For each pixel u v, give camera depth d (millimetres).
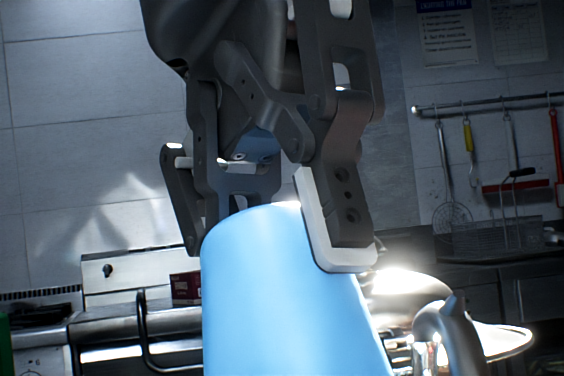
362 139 3630
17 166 3480
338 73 3628
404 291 450
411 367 399
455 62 3687
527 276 2879
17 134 3485
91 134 3516
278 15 365
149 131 3541
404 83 3663
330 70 333
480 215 3673
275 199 3583
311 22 338
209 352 332
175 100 3558
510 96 3710
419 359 393
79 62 3524
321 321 318
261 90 356
